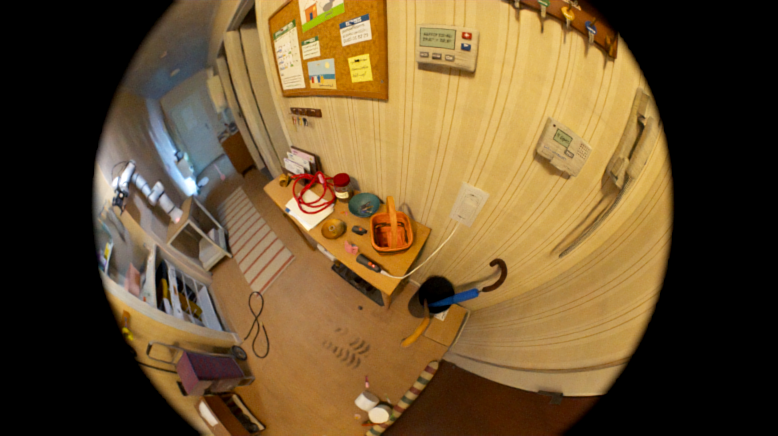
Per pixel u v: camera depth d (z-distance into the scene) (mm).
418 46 233
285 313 1051
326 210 683
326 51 351
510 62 170
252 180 2209
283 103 680
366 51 305
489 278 619
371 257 562
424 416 373
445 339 833
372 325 1037
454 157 397
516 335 385
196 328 426
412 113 384
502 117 257
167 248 588
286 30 326
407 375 766
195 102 1786
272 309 1056
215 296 1006
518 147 272
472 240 547
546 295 359
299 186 812
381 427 423
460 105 299
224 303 987
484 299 765
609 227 146
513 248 441
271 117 1319
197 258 1064
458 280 795
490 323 639
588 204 191
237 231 1564
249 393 449
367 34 266
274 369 702
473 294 551
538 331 287
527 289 495
